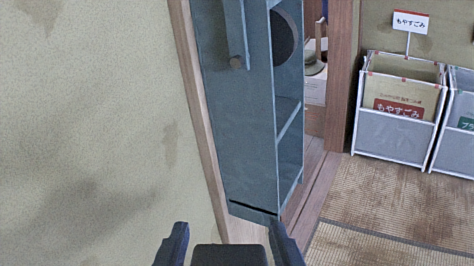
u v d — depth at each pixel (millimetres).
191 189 516
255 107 428
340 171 1872
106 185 349
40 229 273
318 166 1921
